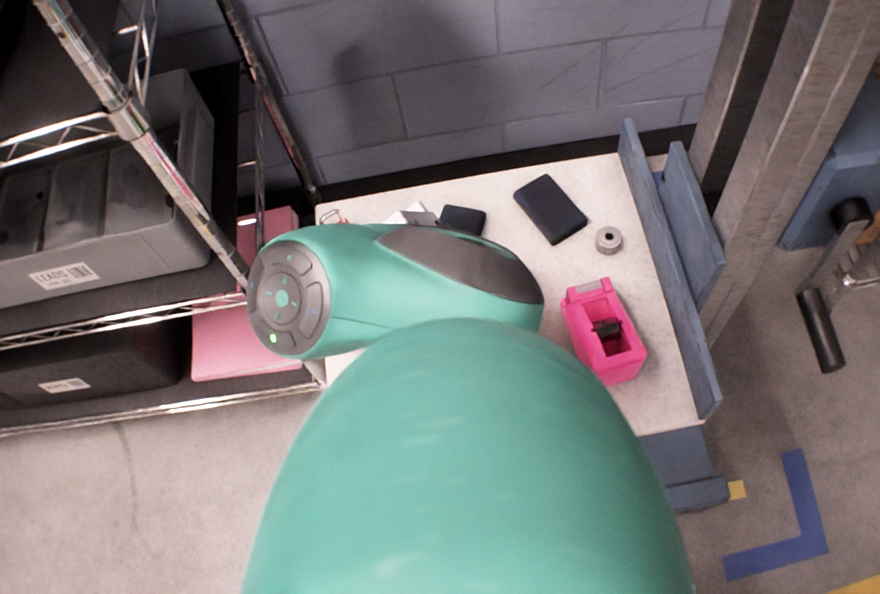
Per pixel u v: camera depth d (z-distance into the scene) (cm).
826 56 42.0
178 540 136.3
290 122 137.3
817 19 39.9
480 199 90.0
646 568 11.4
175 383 132.6
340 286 40.0
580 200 88.3
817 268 65.8
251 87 126.8
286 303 41.1
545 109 144.6
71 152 110.0
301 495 13.7
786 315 142.9
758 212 60.2
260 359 130.2
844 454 128.7
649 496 14.0
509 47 127.2
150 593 131.9
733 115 60.0
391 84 132.0
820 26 39.7
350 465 13.6
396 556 10.7
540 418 14.6
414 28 120.0
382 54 124.6
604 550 11.1
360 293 40.4
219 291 96.3
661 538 12.8
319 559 11.3
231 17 104.7
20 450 148.4
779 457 130.4
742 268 70.9
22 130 61.4
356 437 14.6
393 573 10.5
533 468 12.7
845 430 130.7
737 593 120.4
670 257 76.0
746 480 129.4
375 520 11.6
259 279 42.0
